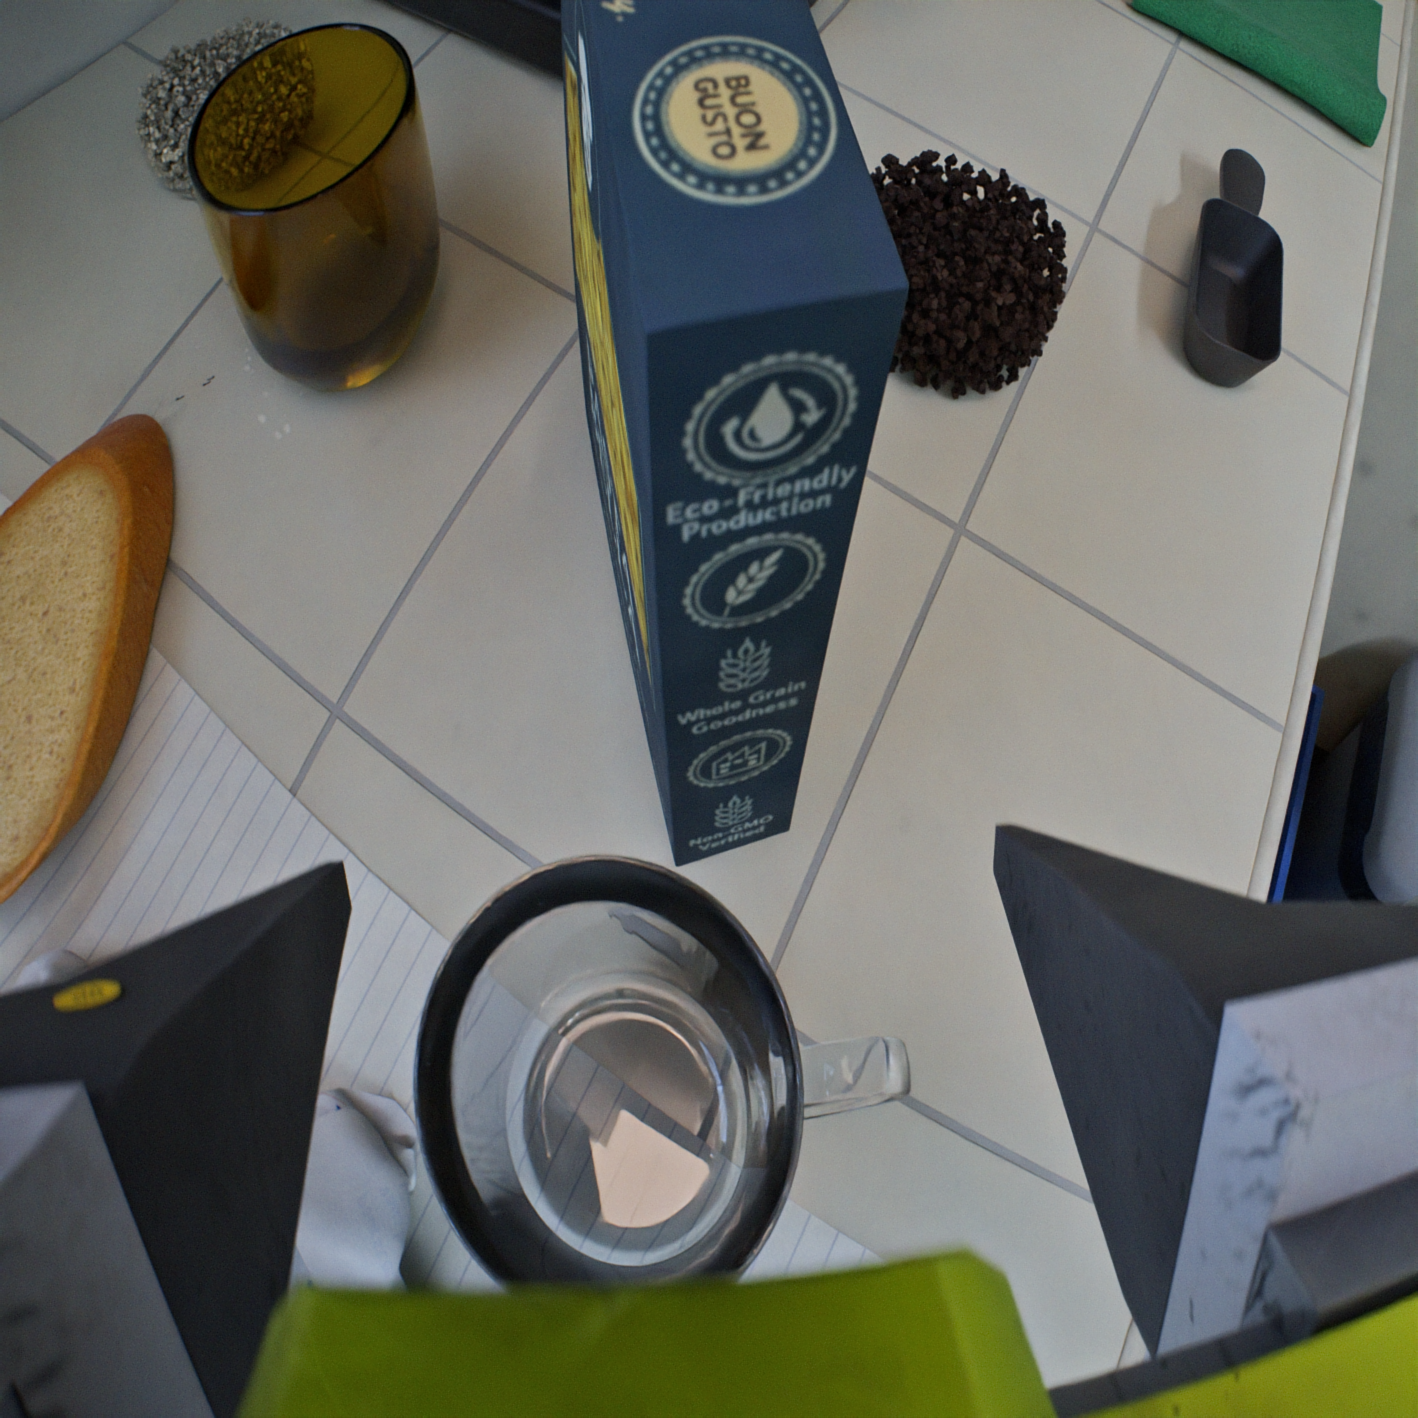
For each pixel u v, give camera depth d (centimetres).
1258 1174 7.1
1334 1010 7.6
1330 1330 6.4
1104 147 44.6
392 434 30.1
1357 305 45.4
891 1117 26.8
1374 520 102.6
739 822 26.7
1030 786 31.7
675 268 11.9
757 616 18.1
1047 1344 25.3
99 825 22.5
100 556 23.4
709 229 12.3
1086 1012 10.5
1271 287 40.9
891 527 33.9
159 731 24.1
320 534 28.1
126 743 23.6
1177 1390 5.8
